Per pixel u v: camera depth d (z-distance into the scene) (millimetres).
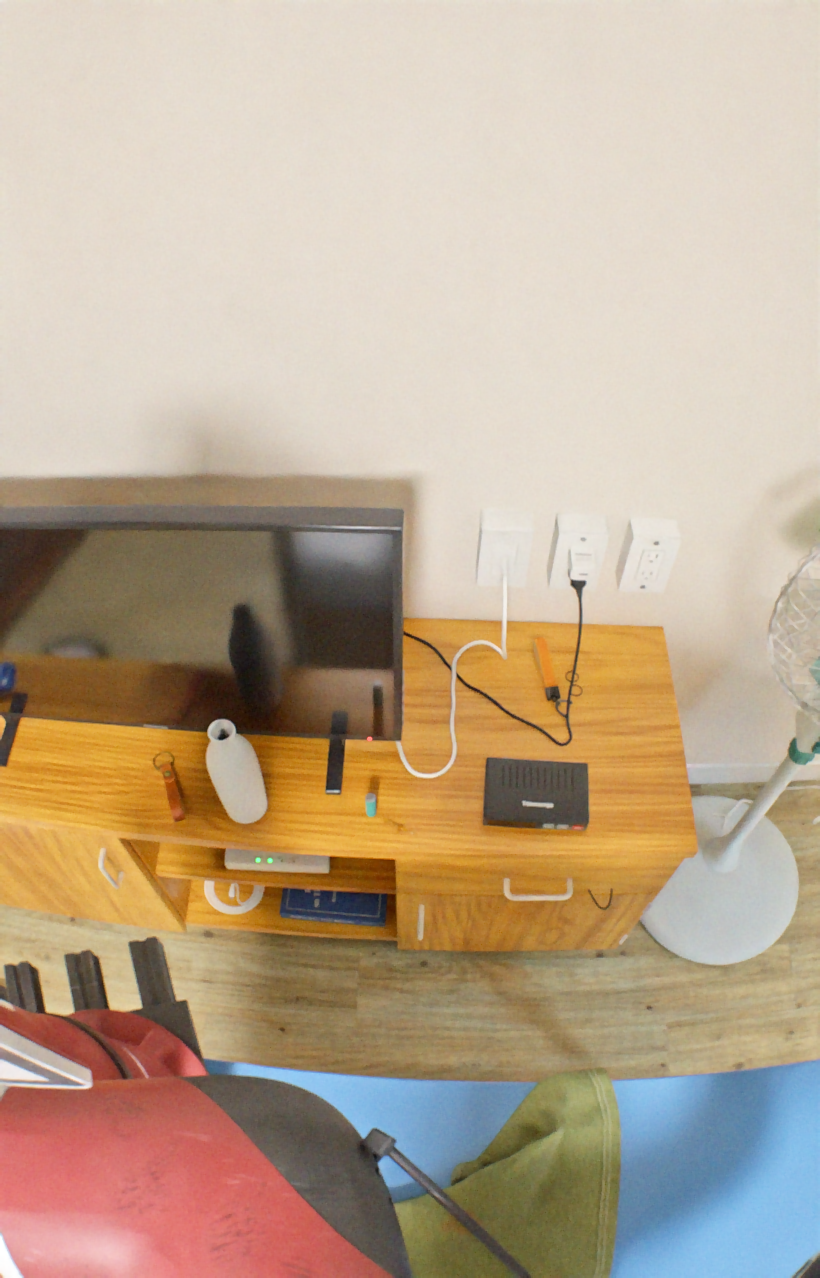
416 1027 1491
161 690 1127
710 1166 610
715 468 1139
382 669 1073
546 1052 1459
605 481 1168
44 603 986
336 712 1154
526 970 1571
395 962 1578
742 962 1568
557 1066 1440
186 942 1580
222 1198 272
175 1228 261
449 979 1557
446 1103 661
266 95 742
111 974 1519
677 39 670
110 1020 650
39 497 1204
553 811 1159
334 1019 1496
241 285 934
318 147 795
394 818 1180
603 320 963
